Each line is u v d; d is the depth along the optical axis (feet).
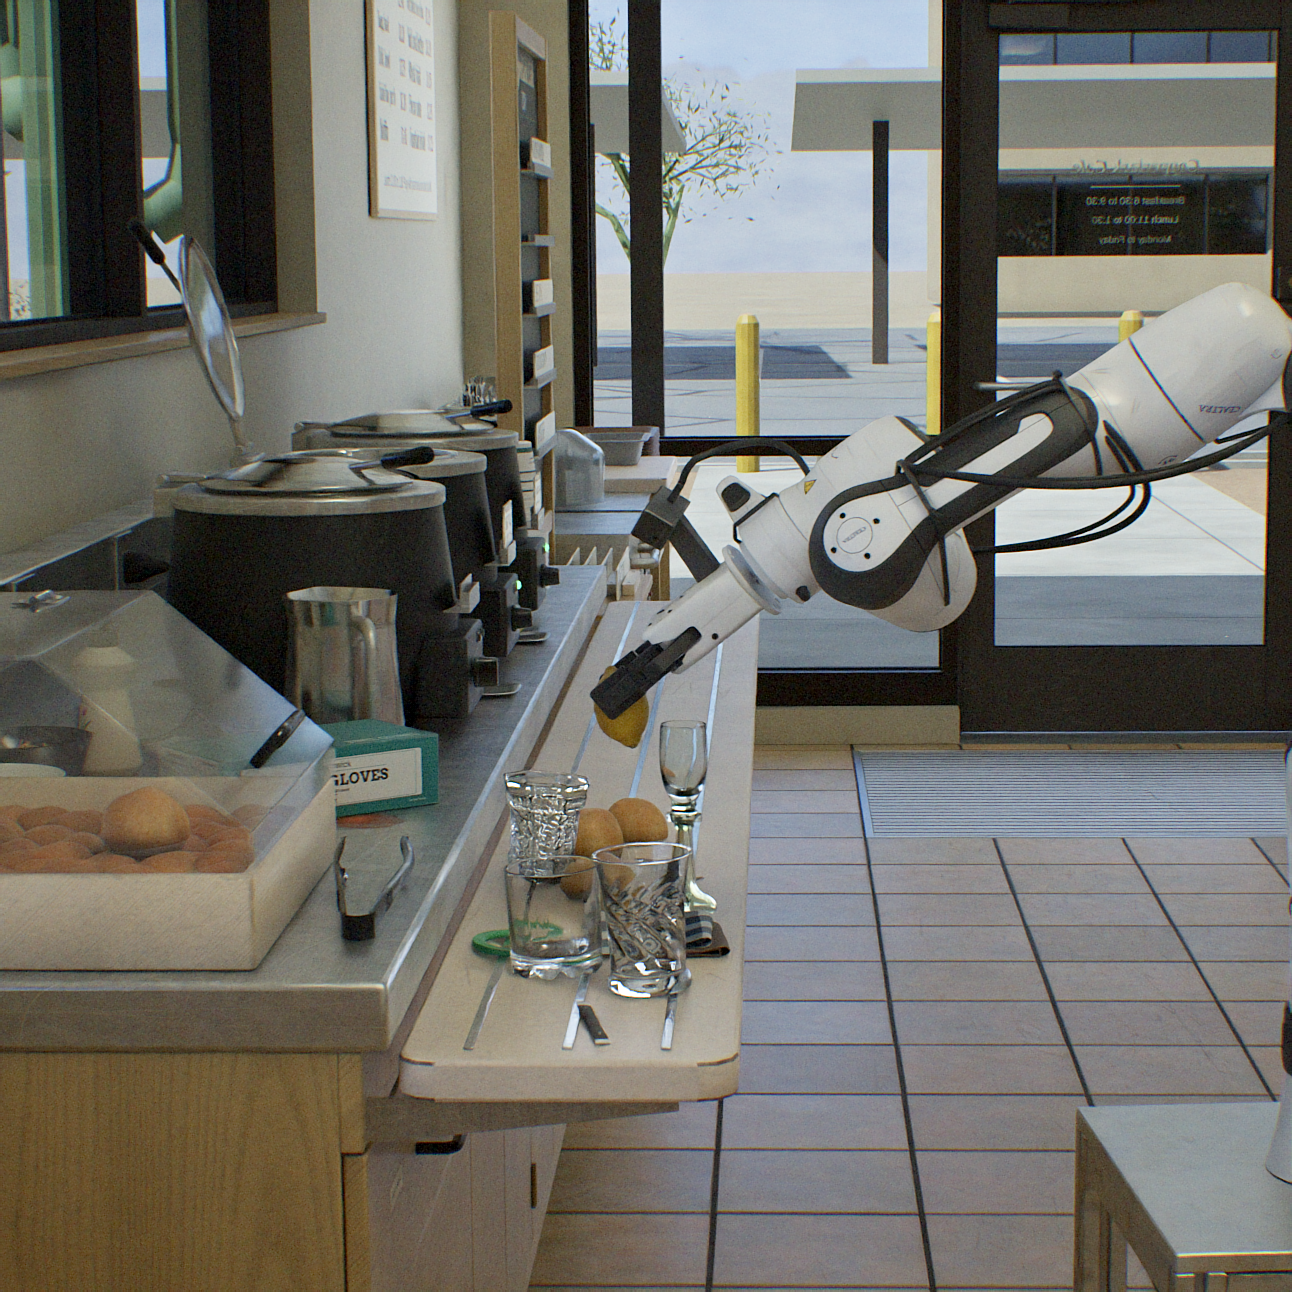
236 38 18.052
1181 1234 7.505
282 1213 7.281
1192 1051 17.144
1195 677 27.964
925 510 7.706
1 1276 7.334
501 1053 7.269
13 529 11.088
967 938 19.970
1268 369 7.693
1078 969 19.094
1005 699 28.066
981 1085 16.493
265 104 18.129
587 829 9.397
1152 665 27.962
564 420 27.358
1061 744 27.600
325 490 10.520
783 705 27.936
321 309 18.621
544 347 18.649
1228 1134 8.338
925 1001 18.350
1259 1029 17.610
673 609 8.225
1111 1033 17.551
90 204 14.397
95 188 14.385
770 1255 13.760
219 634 10.528
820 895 21.322
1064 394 7.694
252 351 16.162
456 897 8.696
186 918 7.277
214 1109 7.247
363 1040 7.185
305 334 17.985
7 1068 7.252
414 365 23.401
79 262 14.133
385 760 9.314
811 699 27.916
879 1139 15.521
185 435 14.322
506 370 16.487
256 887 7.302
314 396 18.327
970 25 27.121
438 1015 7.633
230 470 10.829
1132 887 21.492
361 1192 7.285
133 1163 7.276
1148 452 7.754
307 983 7.181
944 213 27.220
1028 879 21.790
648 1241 13.969
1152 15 27.048
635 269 35.608
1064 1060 16.979
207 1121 7.252
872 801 24.880
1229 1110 8.567
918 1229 14.105
